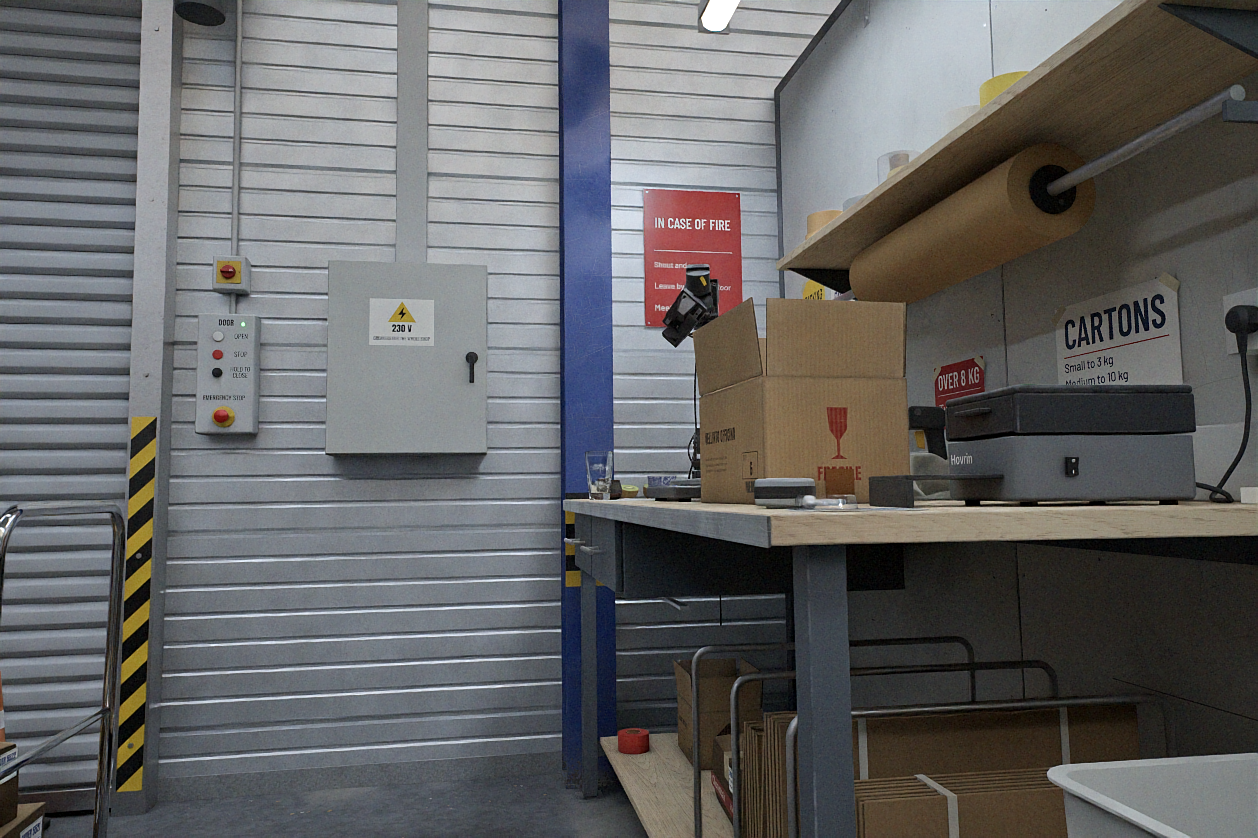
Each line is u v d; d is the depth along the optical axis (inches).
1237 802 34.35
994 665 60.46
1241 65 49.33
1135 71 49.75
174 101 113.72
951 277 67.04
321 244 117.98
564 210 117.47
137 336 109.01
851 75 104.56
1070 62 48.55
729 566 79.35
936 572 85.07
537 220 123.15
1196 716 54.97
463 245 121.05
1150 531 38.08
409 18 120.58
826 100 111.83
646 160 126.73
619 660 119.66
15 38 111.24
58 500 107.92
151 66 112.16
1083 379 64.68
